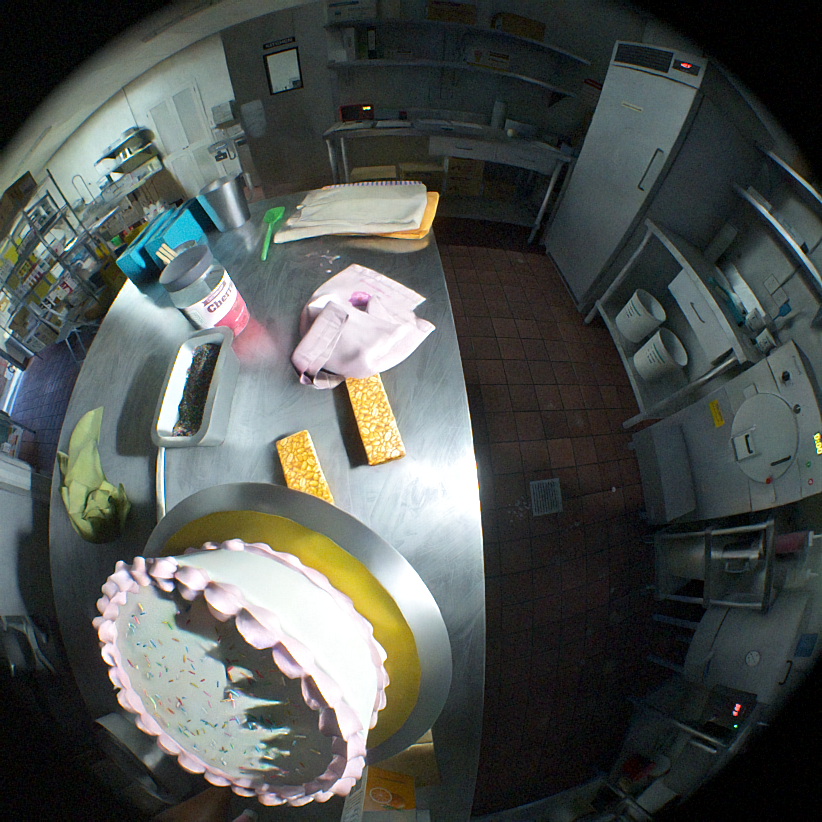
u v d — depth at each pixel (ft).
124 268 1.351
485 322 4.994
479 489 3.865
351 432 1.079
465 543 0.927
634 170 2.071
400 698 0.424
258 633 0.262
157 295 1.459
